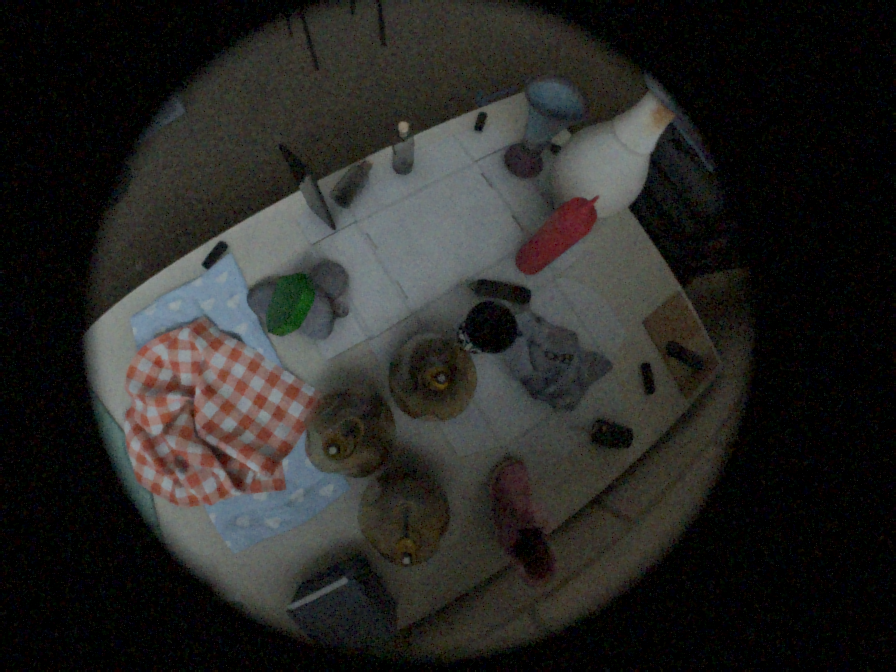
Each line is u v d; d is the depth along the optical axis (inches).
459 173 21.74
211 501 15.30
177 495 16.21
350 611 13.63
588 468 18.66
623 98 62.82
